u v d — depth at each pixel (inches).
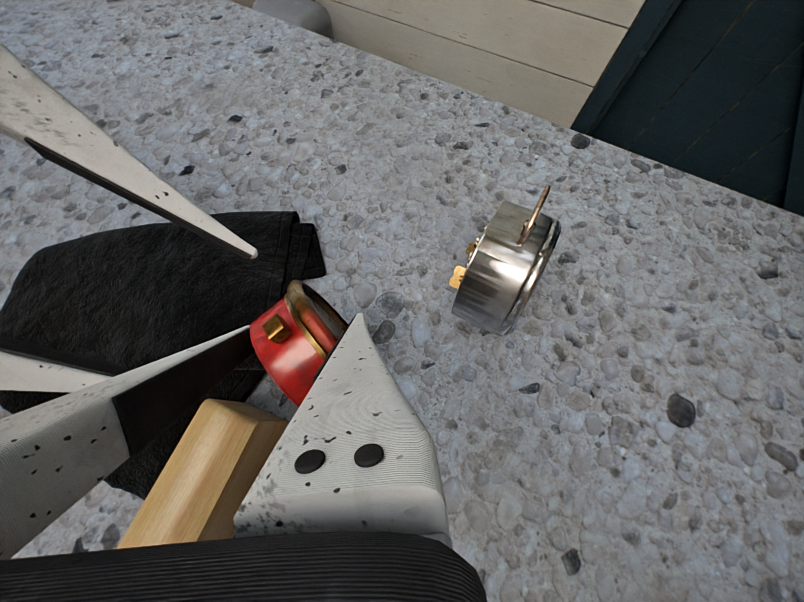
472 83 34.34
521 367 10.42
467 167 13.84
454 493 9.02
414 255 12.10
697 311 11.20
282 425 9.36
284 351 5.43
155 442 8.82
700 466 9.29
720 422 9.76
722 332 10.89
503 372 10.36
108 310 9.96
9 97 3.93
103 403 3.16
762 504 8.91
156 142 14.44
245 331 5.98
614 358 10.54
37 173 13.71
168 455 8.78
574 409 9.91
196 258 10.50
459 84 35.17
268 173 13.71
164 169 13.80
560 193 13.27
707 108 27.61
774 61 23.47
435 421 9.77
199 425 7.55
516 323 11.02
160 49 17.17
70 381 4.38
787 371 10.37
